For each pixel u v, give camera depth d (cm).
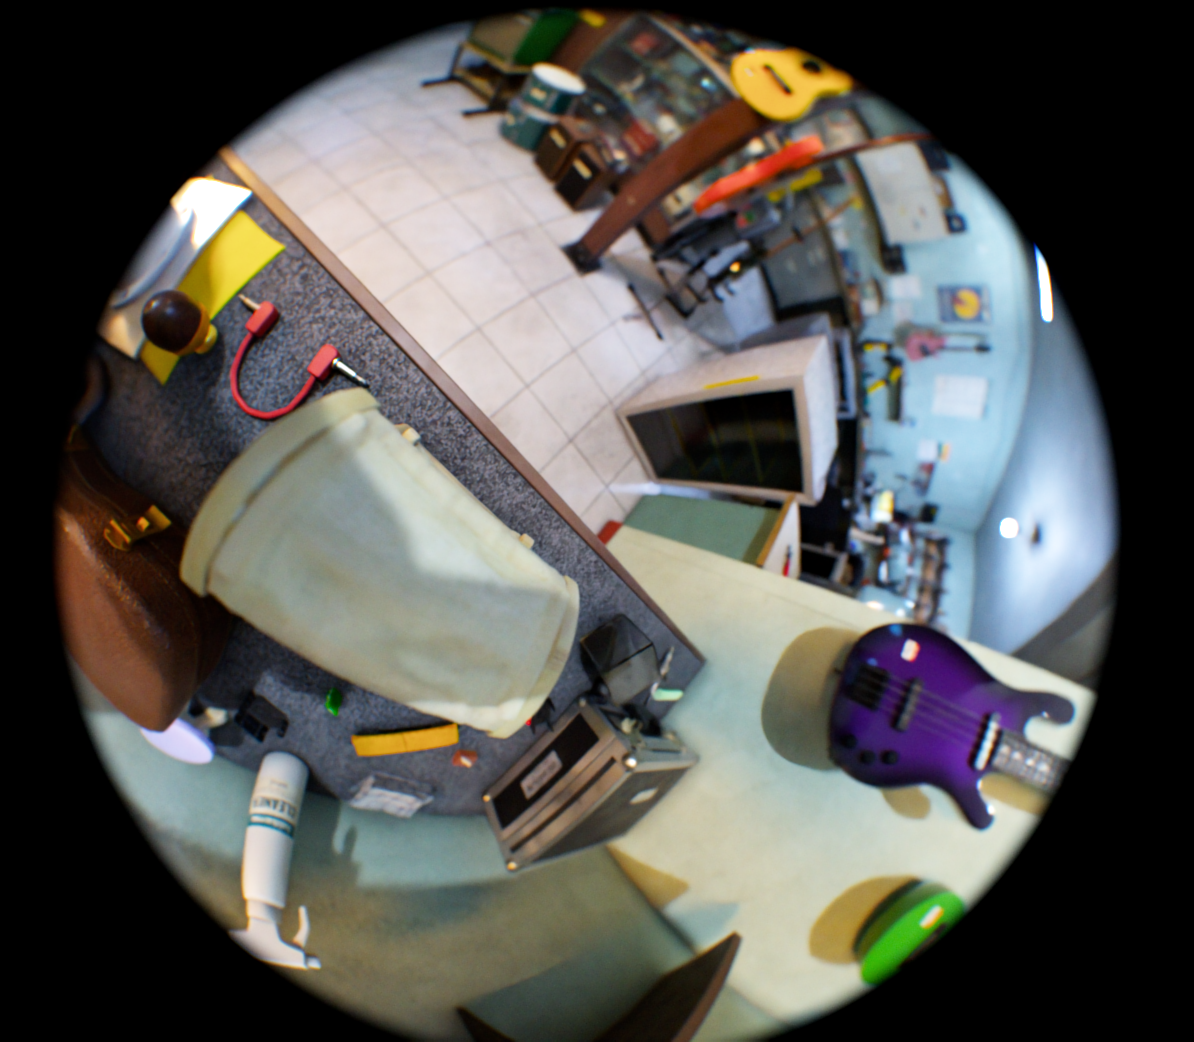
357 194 32.7
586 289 93.9
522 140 45.4
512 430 96.4
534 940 13.8
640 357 119.1
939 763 12.5
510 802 28.8
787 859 22.4
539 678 12.0
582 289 93.0
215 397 8.1
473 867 22.6
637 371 120.3
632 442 127.1
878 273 103.0
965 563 164.8
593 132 41.4
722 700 53.3
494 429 22.2
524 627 11.6
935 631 23.6
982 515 144.1
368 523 7.7
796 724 39.7
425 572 9.0
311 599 6.2
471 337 77.8
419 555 9.0
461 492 11.6
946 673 18.9
